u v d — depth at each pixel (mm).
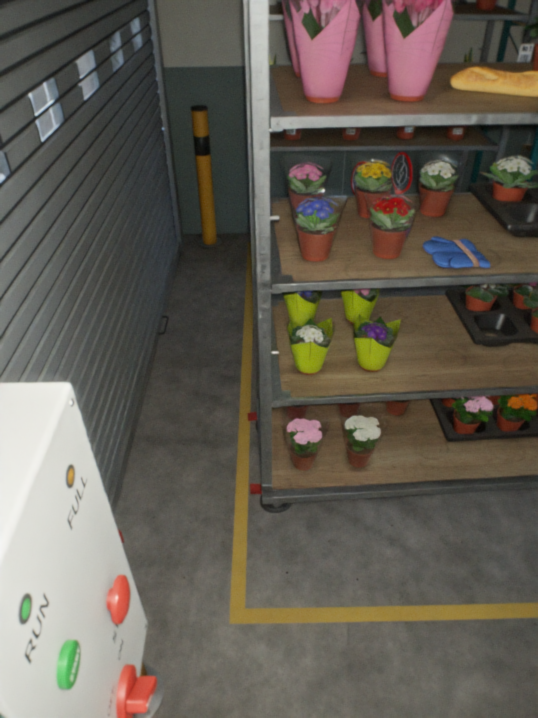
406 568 1906
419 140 2932
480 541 1986
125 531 2032
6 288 1270
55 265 1569
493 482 1959
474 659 1664
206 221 3716
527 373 1721
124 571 541
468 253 1468
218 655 1682
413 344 1843
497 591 1835
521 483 1958
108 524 491
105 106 2090
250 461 2294
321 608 1797
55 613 365
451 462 2035
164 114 3231
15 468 339
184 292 3345
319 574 1892
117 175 2260
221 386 2665
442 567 1908
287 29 1368
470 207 1747
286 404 1640
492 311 1896
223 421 2479
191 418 2495
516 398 2011
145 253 2743
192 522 2062
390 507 2107
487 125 3461
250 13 1007
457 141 2918
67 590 388
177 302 3257
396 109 1178
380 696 1586
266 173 1199
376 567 1911
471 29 3168
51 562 361
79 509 416
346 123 1143
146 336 2764
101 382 1993
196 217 3895
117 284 2239
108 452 2073
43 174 1505
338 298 2070
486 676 1625
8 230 1282
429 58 1159
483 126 3466
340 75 1181
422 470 2007
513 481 1962
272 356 1797
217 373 2742
